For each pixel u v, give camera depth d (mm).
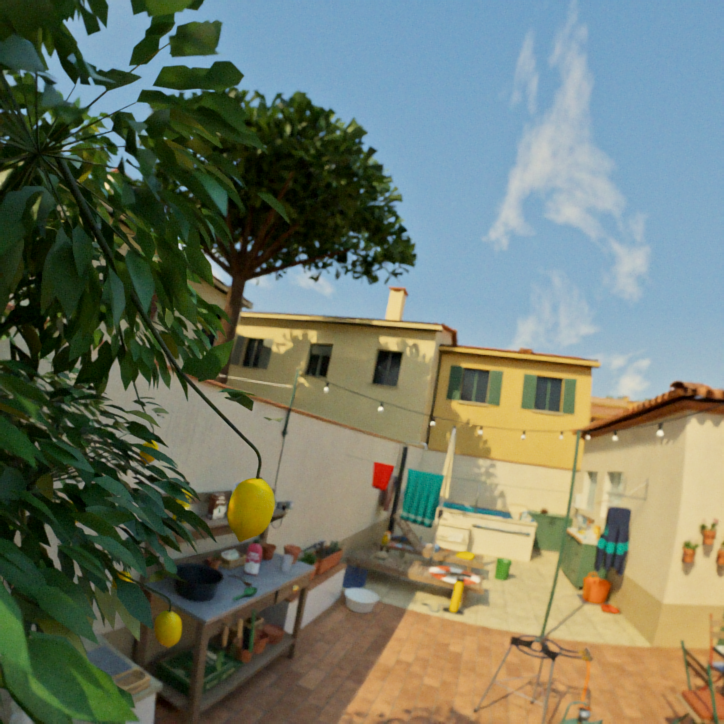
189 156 445
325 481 4110
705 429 3370
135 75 258
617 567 4149
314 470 3817
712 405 3304
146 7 178
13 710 684
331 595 3708
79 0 413
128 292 337
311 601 3216
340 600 3912
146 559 630
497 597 4610
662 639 2883
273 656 2223
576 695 2184
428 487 4152
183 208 408
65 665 151
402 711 2016
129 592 419
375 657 2751
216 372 373
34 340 536
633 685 2215
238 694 1900
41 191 246
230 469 2516
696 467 3306
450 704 2133
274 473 3081
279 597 2231
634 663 2597
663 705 1846
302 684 2183
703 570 2949
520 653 2980
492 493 9270
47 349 559
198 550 2216
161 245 474
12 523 325
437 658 2838
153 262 488
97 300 414
